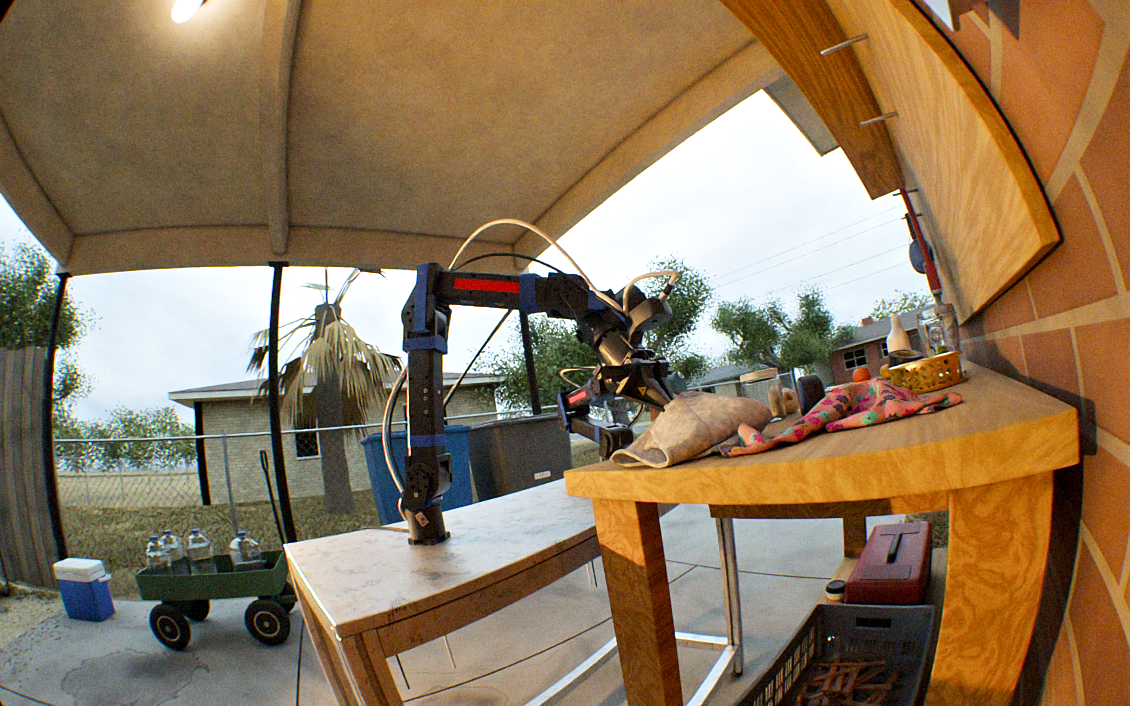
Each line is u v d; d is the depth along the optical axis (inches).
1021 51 1.99
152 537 35.41
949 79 5.27
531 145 82.45
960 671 5.08
